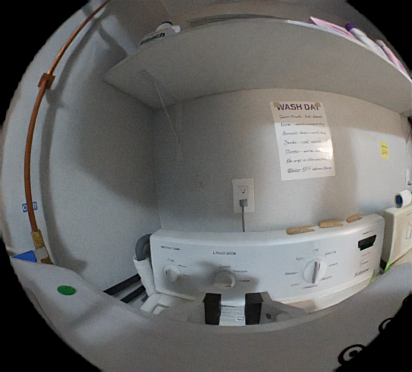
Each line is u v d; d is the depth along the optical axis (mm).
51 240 125
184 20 460
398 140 268
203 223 511
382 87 171
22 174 70
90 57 166
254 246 274
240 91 447
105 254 266
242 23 152
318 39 144
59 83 113
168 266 302
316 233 256
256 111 442
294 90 403
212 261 287
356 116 346
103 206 293
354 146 364
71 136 193
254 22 145
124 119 368
